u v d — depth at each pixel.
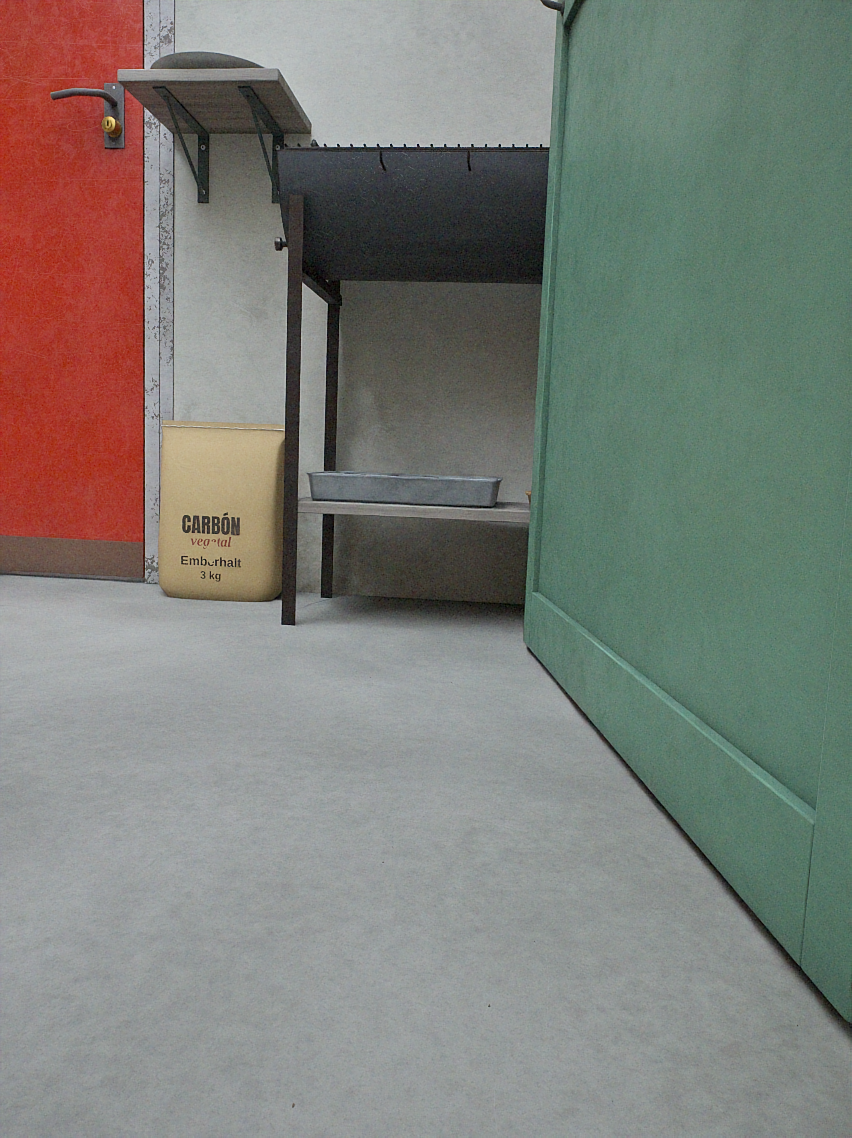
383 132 1.731
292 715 0.981
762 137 0.600
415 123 1.722
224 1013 0.456
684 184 0.749
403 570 1.831
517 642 1.427
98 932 0.528
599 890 0.604
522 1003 0.475
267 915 0.555
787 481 0.550
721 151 0.671
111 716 0.951
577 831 0.700
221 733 0.908
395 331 1.774
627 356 0.900
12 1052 0.421
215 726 0.931
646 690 0.778
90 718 0.941
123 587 1.829
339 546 1.840
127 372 1.844
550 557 1.243
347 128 1.737
